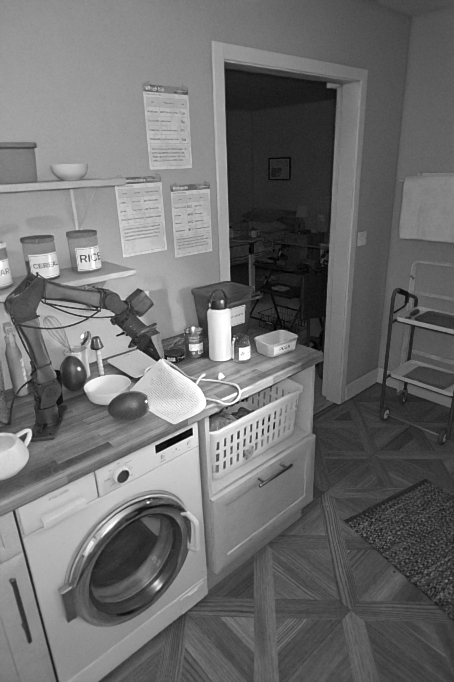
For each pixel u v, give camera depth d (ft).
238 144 23.680
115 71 5.180
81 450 4.065
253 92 17.459
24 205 4.882
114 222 5.633
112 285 5.831
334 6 7.262
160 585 5.048
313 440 6.478
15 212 4.839
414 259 9.961
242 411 6.894
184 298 6.681
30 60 4.580
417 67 8.888
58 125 4.912
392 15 8.313
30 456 4.005
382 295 10.661
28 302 3.963
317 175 21.816
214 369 5.579
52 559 4.144
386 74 8.634
